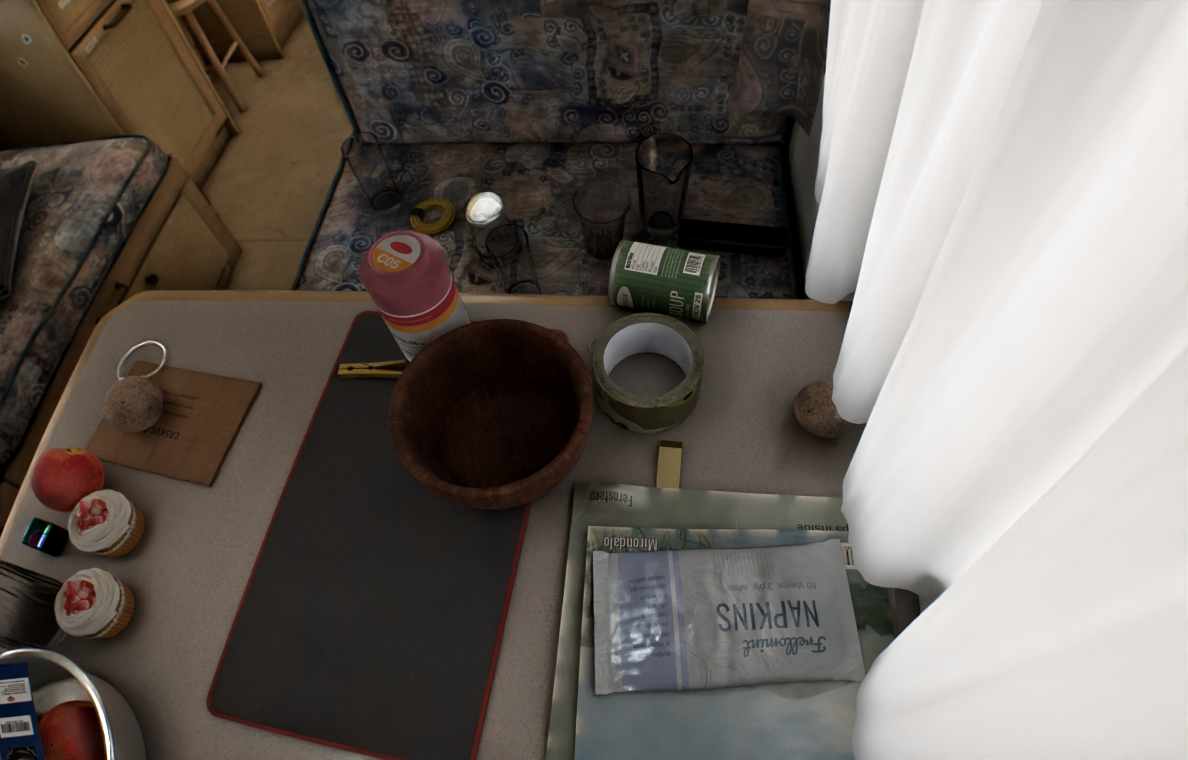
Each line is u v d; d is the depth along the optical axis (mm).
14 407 1028
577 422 634
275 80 2182
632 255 690
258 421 682
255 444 667
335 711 529
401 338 652
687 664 525
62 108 1448
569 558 589
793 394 677
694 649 528
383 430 667
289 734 519
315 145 1980
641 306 708
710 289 707
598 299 752
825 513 604
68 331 1146
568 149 1267
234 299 773
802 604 545
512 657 553
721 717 516
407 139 1280
